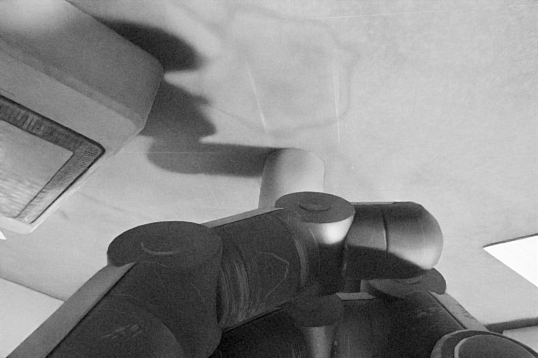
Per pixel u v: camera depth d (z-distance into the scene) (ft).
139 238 0.302
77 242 1.151
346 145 0.660
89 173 0.625
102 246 1.154
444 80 0.528
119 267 0.267
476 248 0.899
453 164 0.668
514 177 0.677
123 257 0.278
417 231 0.368
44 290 1.620
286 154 0.677
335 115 0.606
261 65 0.544
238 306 0.303
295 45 0.511
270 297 0.321
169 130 0.682
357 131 0.629
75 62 0.476
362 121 0.609
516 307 1.166
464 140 0.617
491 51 0.485
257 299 0.312
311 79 0.554
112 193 0.888
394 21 0.467
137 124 0.515
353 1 0.453
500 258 0.912
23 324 1.573
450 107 0.566
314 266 0.341
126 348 0.205
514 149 0.621
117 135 0.536
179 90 0.601
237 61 0.543
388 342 0.396
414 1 0.445
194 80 0.581
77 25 0.493
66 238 1.136
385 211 0.377
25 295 1.596
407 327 0.386
